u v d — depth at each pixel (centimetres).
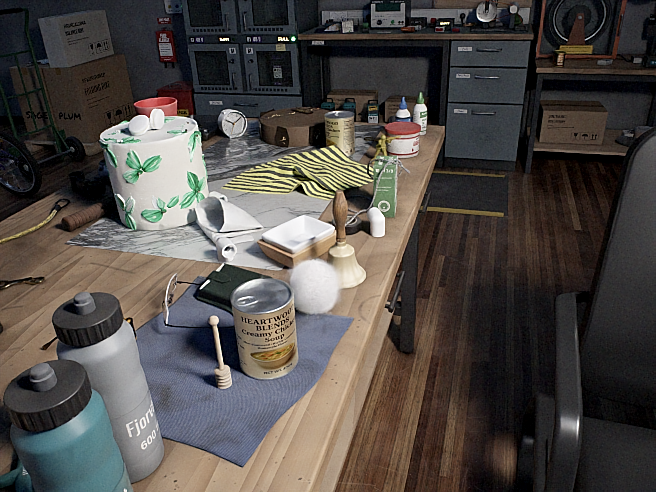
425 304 234.8
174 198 111.2
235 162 149.5
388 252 101.0
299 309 84.0
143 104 138.9
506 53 333.5
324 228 101.8
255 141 165.9
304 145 159.2
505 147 360.4
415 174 135.8
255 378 71.9
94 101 437.6
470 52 339.3
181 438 63.4
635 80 320.9
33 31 490.1
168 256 103.2
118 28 464.0
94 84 435.4
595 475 100.7
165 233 112.1
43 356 78.1
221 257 99.6
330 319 83.0
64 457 41.5
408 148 145.5
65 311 51.2
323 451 61.2
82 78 422.2
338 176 134.3
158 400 69.1
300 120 162.3
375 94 410.4
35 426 40.2
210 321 65.7
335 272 91.1
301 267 83.2
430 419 176.9
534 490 107.5
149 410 57.0
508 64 336.1
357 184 131.1
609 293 111.1
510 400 182.7
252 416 66.0
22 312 88.4
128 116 479.8
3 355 78.6
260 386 70.7
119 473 46.9
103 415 44.3
